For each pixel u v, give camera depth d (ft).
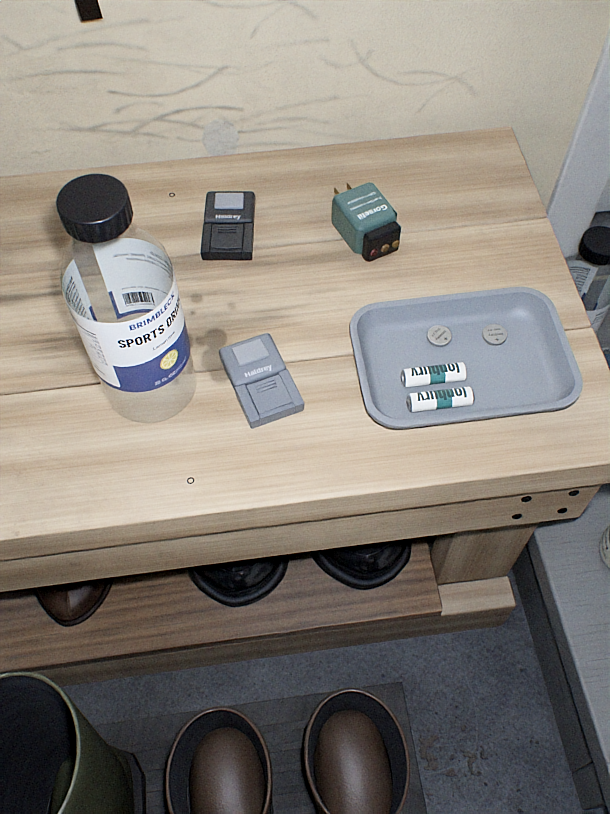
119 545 2.032
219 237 2.266
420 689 3.107
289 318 2.169
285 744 2.989
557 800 2.902
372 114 2.547
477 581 3.058
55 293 2.223
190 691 3.112
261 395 1.984
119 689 3.119
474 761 2.971
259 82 2.393
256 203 2.400
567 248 3.174
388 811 2.567
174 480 1.913
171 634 2.901
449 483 1.907
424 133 2.640
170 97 2.397
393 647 3.192
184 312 2.183
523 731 3.024
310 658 3.173
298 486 1.901
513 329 2.133
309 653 3.183
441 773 2.950
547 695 3.091
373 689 3.096
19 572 2.094
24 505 1.883
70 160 2.545
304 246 2.307
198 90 2.389
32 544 1.882
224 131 2.524
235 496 1.889
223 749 2.628
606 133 2.692
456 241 2.311
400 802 2.343
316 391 2.043
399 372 2.063
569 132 2.721
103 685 3.128
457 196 2.406
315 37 2.293
